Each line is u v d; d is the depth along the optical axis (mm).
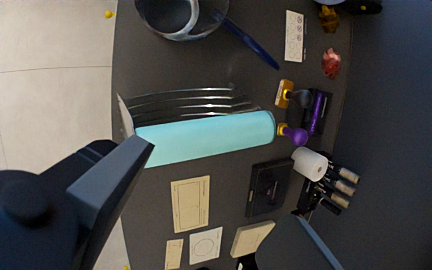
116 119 248
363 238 363
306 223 63
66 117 958
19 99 809
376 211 343
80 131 1014
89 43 896
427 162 249
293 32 311
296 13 302
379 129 344
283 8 291
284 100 328
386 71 317
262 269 61
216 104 298
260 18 282
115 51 222
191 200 332
